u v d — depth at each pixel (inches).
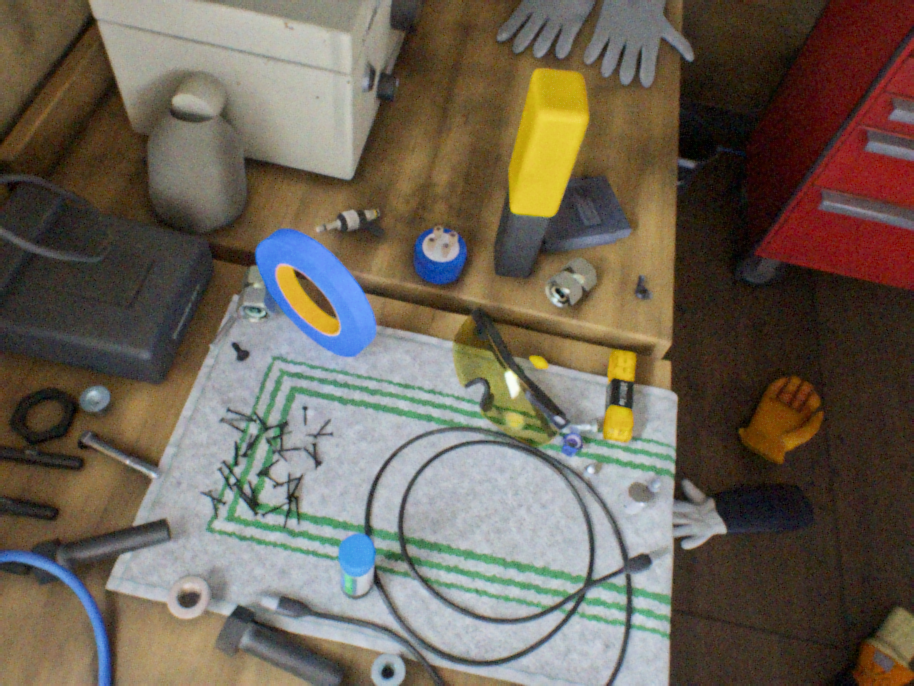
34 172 29.83
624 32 40.12
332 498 24.88
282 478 25.06
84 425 25.43
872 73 54.77
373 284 30.56
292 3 26.43
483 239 31.86
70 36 32.25
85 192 30.79
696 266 78.22
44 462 24.24
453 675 22.55
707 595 59.70
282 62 27.48
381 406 26.91
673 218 33.80
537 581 24.18
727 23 79.42
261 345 27.69
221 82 28.78
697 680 56.15
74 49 31.89
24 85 29.92
